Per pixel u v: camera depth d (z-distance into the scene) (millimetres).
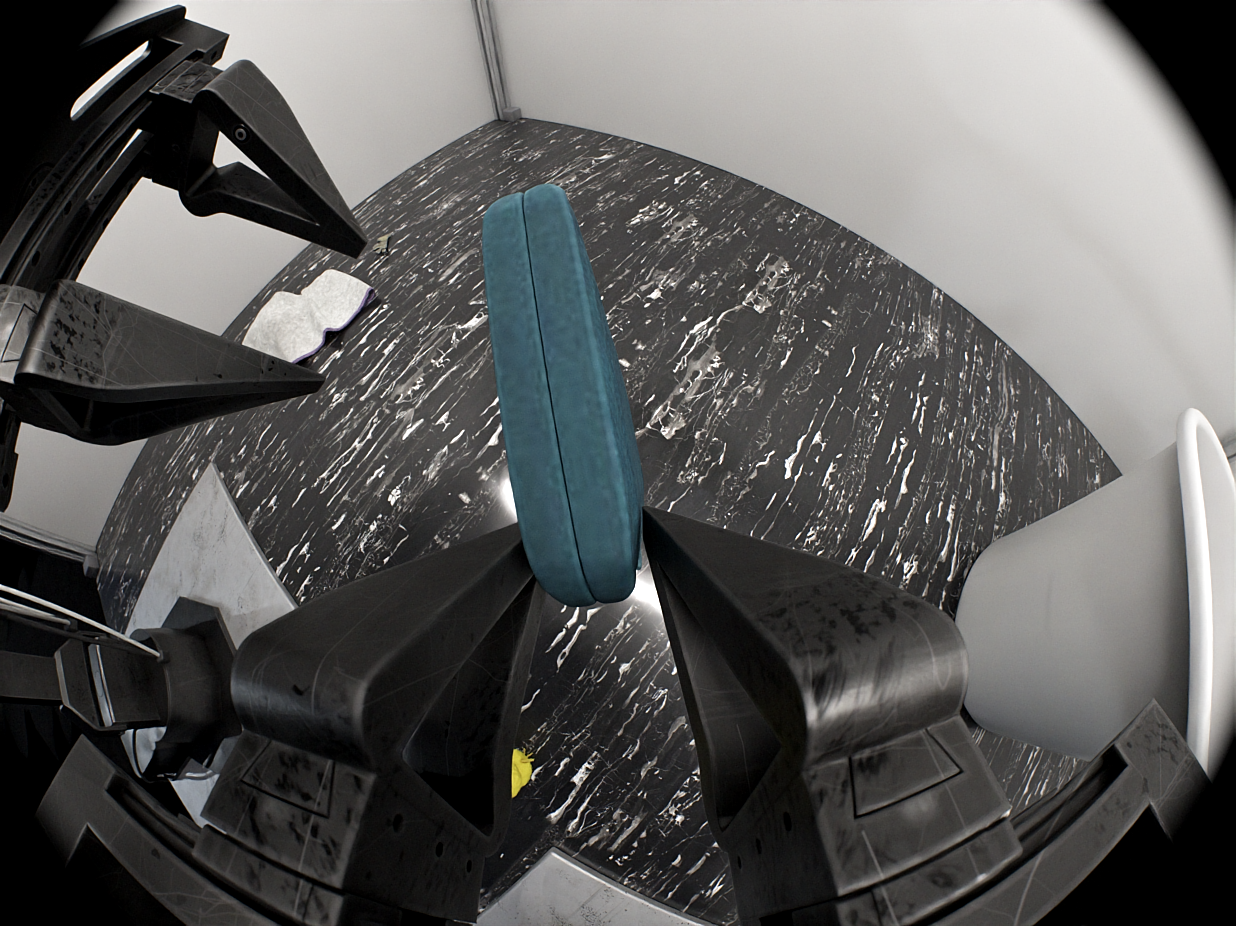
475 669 67
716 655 67
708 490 353
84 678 114
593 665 303
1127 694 80
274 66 248
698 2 299
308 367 418
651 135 557
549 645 309
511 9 404
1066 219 223
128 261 242
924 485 349
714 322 420
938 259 423
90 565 292
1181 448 74
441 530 344
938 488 347
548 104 590
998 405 384
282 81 278
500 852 239
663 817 253
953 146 279
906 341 416
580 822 253
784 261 460
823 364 400
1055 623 161
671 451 367
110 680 143
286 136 64
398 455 371
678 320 421
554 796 262
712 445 368
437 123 560
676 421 377
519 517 71
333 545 338
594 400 70
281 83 279
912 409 381
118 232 204
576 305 70
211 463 363
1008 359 414
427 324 429
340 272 446
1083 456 355
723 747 53
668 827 249
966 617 273
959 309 444
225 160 294
